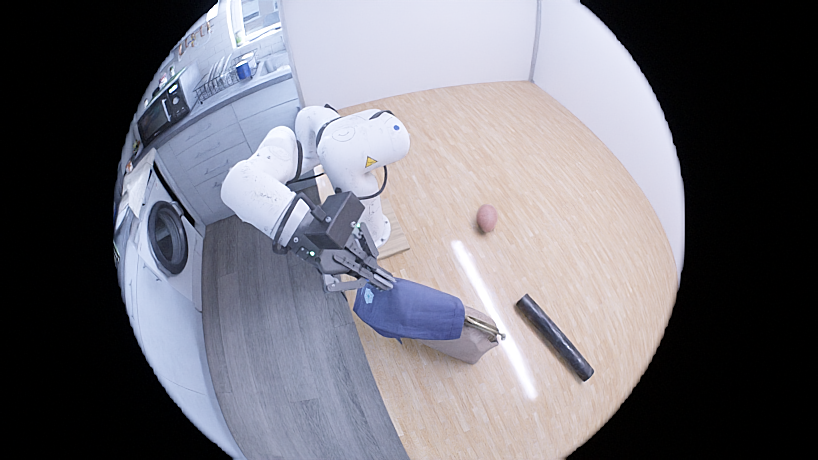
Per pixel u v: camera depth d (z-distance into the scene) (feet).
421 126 3.319
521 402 1.508
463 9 2.867
